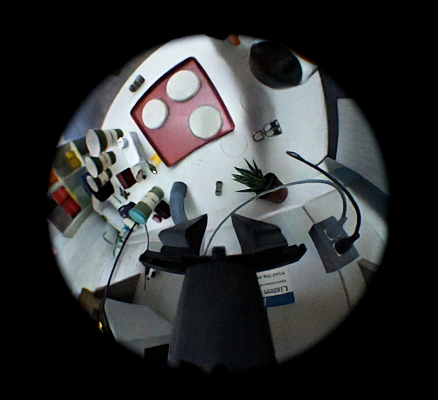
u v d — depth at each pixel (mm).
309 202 218
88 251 475
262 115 155
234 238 281
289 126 159
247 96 126
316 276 100
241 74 84
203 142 212
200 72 81
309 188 233
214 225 336
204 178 296
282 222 238
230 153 237
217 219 351
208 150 233
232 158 247
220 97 123
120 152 205
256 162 249
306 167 231
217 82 104
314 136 154
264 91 109
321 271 99
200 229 109
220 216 355
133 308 94
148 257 70
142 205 237
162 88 98
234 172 277
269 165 250
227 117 166
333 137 113
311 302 70
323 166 210
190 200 366
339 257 73
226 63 64
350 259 53
